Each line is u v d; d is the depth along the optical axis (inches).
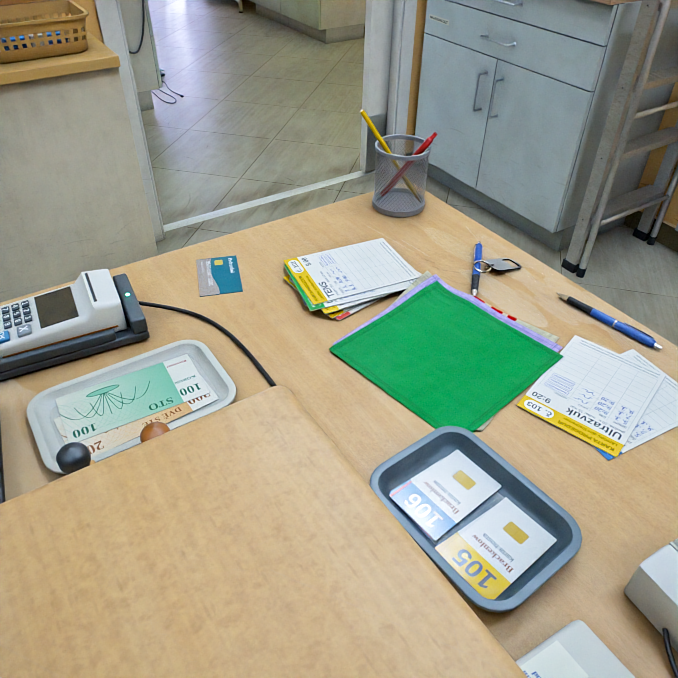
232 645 4.37
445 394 24.90
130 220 72.01
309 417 6.10
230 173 106.33
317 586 4.72
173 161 109.71
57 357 25.63
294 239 34.21
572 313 29.43
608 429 23.64
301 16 171.52
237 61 156.58
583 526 20.42
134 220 72.30
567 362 26.58
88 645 4.35
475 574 18.76
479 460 22.02
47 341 25.42
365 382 25.53
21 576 4.74
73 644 4.35
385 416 24.08
